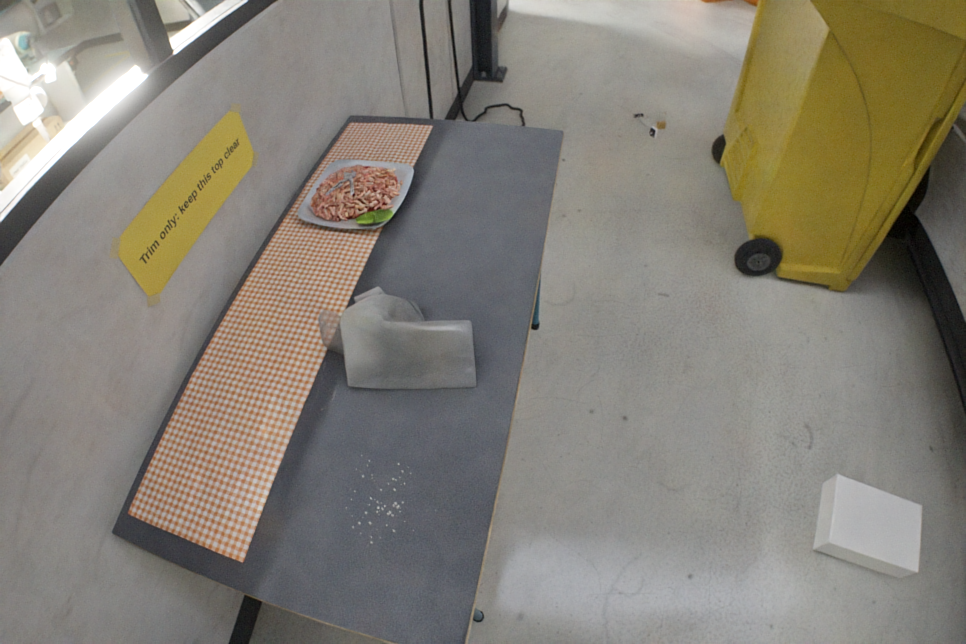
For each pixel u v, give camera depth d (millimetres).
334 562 656
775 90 1610
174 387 883
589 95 2827
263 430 780
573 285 1938
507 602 1271
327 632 1217
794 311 1836
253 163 1028
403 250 1016
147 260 765
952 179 1410
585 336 1795
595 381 1684
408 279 969
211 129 866
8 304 502
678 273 1965
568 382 1686
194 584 963
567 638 1204
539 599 1273
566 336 1798
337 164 1176
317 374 845
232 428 781
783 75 1528
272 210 1149
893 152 1339
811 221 1684
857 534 1213
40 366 565
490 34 2683
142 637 778
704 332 1790
